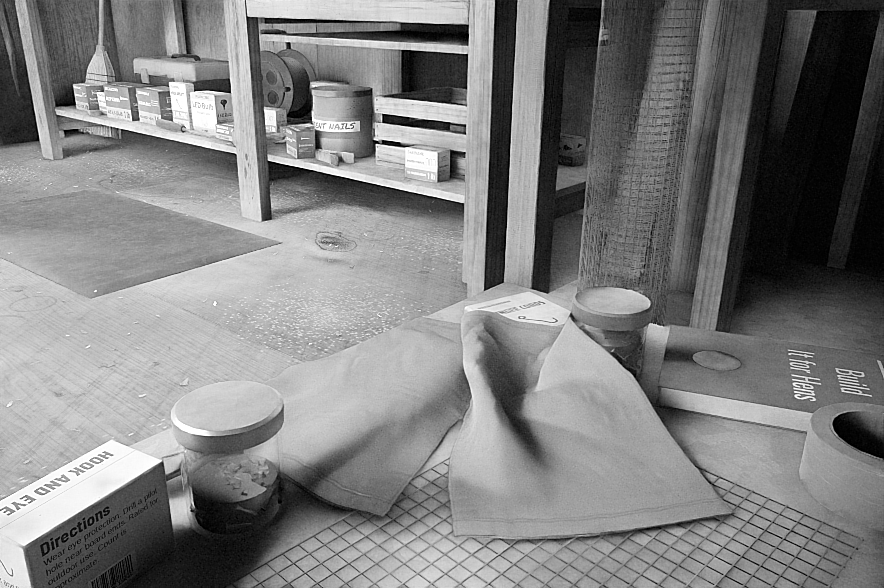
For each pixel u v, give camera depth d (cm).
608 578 48.0
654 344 81.8
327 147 197.8
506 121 123.1
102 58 319.8
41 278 162.5
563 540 51.7
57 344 131.7
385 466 58.8
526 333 80.4
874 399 66.4
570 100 205.4
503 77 119.6
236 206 221.4
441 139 176.7
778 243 156.6
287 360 126.9
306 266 172.1
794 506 55.6
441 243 189.9
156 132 236.4
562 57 89.9
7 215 206.8
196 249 181.0
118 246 182.4
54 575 42.2
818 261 167.9
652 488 56.7
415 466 59.1
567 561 49.7
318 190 241.5
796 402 65.7
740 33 92.1
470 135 151.4
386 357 74.6
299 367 74.5
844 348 125.2
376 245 187.6
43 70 270.3
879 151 161.1
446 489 56.9
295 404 65.2
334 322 142.2
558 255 182.0
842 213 159.8
